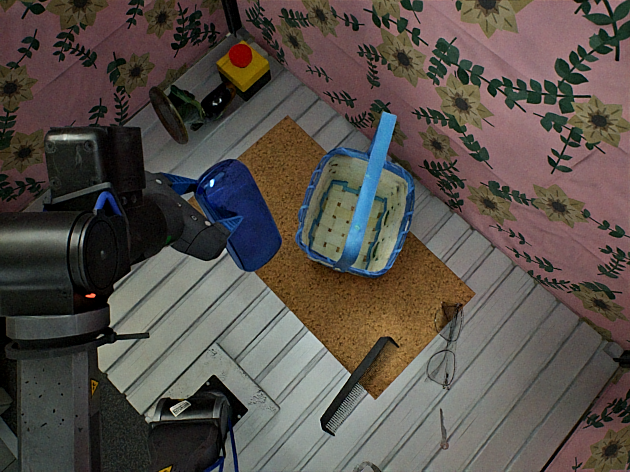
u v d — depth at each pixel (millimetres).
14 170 730
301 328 754
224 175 510
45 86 665
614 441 623
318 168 694
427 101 623
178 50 823
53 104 698
